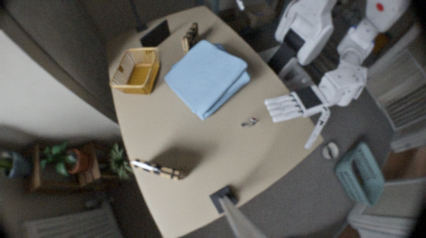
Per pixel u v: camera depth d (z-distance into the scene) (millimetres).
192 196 365
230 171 392
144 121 450
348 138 1122
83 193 731
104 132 705
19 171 293
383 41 1479
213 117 456
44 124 405
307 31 519
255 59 555
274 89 499
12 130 300
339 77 297
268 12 1414
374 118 1207
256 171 390
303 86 900
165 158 406
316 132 303
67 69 392
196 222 336
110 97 777
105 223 679
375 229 528
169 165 398
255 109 467
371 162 825
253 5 1356
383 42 1487
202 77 431
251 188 372
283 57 686
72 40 491
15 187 297
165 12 1085
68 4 490
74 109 463
